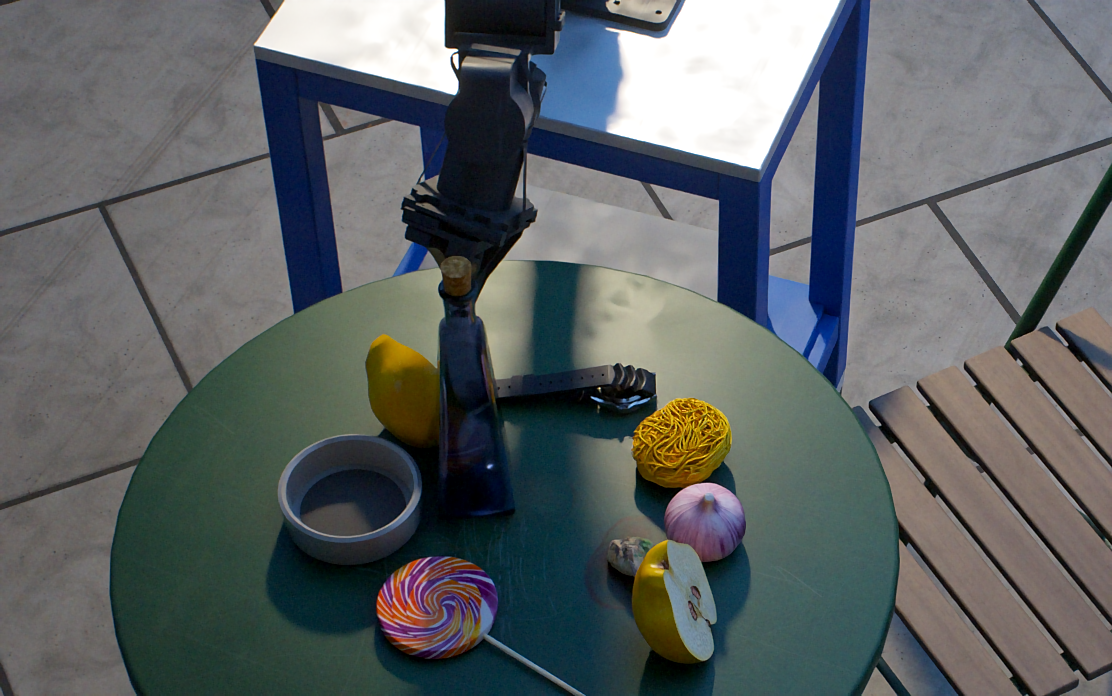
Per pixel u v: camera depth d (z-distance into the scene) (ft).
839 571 6.971
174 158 11.132
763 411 7.306
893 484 8.226
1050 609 7.955
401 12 8.279
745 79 8.171
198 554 6.895
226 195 11.009
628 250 9.453
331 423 7.197
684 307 7.535
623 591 6.893
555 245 9.449
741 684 6.728
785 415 7.301
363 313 7.455
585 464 7.154
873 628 6.860
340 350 7.364
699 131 8.015
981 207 11.210
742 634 6.826
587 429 7.231
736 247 8.184
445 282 6.477
